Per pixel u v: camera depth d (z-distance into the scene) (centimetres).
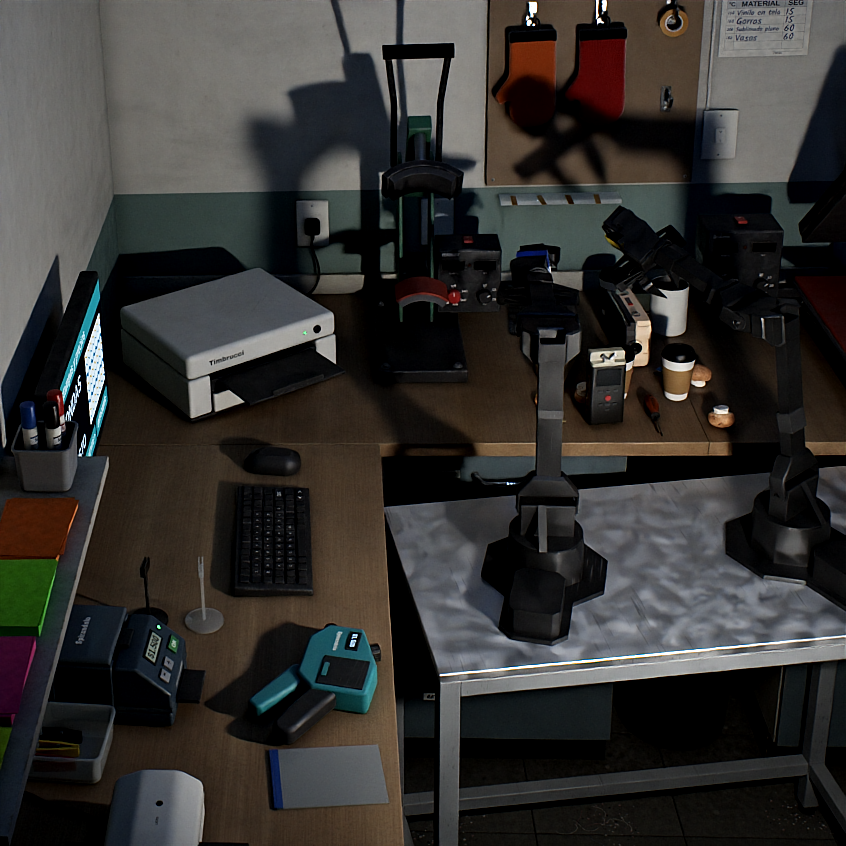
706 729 322.9
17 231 243.6
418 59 330.3
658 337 322.7
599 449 284.1
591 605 243.6
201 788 196.4
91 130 317.8
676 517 265.7
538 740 322.6
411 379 308.5
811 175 333.4
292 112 337.1
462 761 324.9
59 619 189.6
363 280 349.5
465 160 338.3
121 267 354.8
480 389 305.1
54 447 215.6
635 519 265.7
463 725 315.5
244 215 347.4
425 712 315.0
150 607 242.3
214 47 332.9
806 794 303.5
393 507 273.1
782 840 299.9
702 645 233.0
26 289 249.7
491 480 292.9
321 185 343.2
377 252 348.3
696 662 233.0
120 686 214.2
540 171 336.2
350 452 284.7
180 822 189.1
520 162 335.8
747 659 233.7
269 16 329.3
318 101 335.7
